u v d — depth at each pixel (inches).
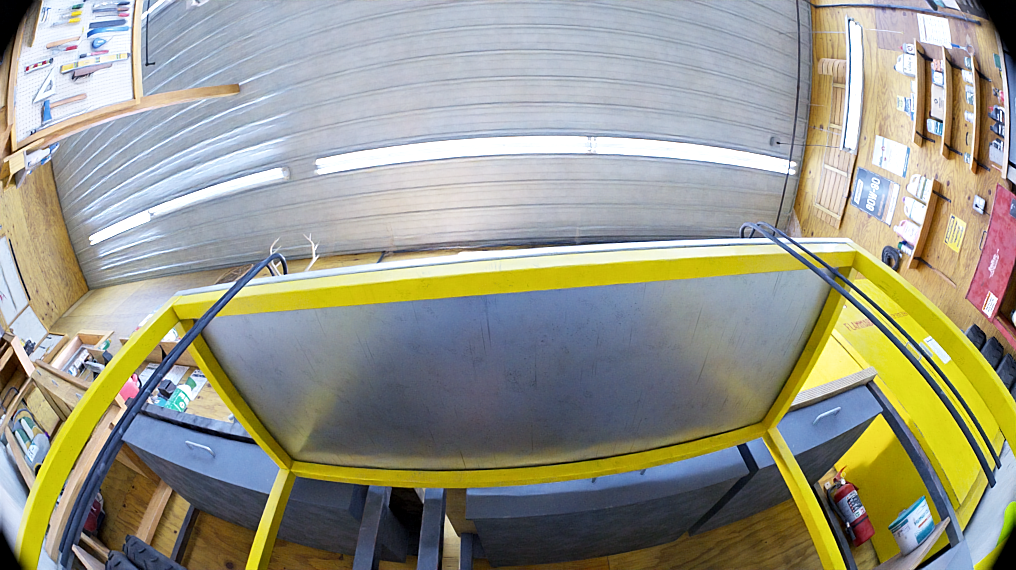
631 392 19.38
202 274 119.79
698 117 98.85
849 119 58.88
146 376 61.52
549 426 20.78
